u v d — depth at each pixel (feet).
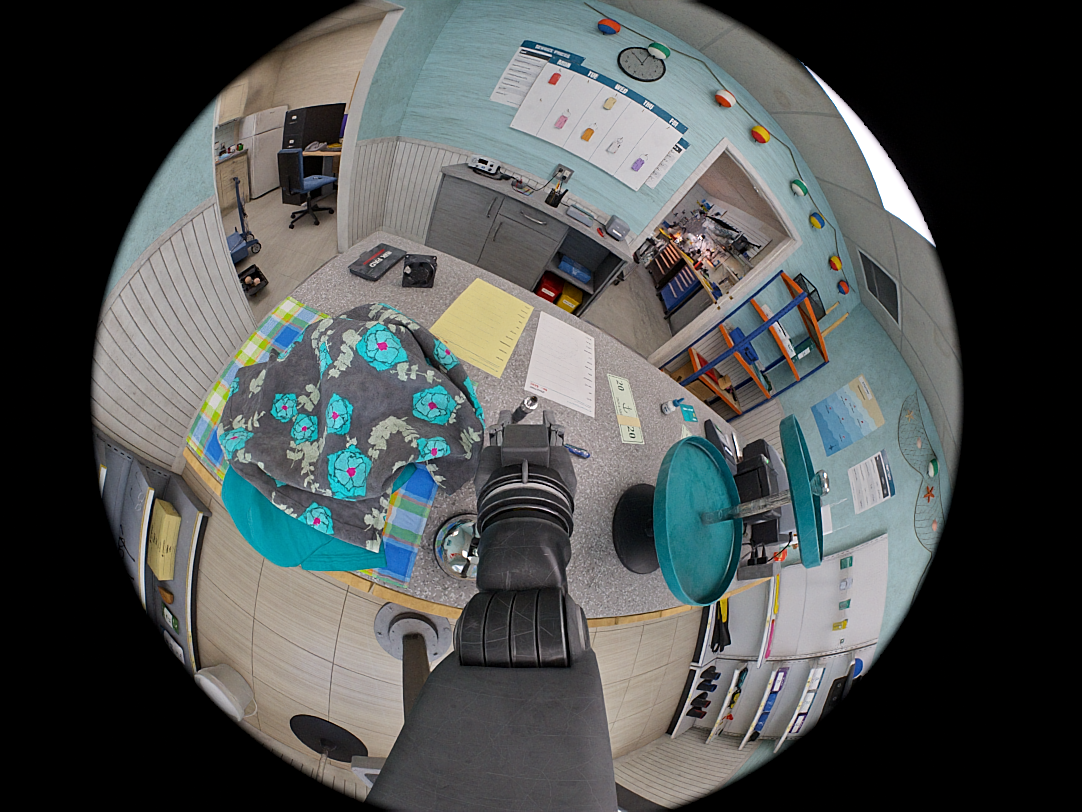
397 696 1.520
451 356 1.007
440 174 4.239
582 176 3.942
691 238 12.647
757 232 7.463
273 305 3.398
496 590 0.314
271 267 3.620
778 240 6.171
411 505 0.825
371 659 1.784
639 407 1.677
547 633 0.211
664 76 1.260
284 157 2.131
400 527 0.767
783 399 5.662
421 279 1.281
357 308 0.936
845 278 2.415
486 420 1.133
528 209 3.877
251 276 3.143
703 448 1.149
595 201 4.385
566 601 0.267
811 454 4.068
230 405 0.530
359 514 0.691
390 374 0.809
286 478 0.548
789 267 3.546
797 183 1.606
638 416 1.625
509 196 3.698
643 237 4.766
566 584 0.336
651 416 1.697
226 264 1.449
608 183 3.936
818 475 0.443
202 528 1.110
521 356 1.408
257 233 3.609
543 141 3.376
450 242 4.712
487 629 0.224
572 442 1.282
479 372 1.237
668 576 0.660
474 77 1.984
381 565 0.660
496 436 0.783
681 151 2.717
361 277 1.180
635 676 2.887
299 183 3.099
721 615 3.760
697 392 7.137
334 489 0.629
